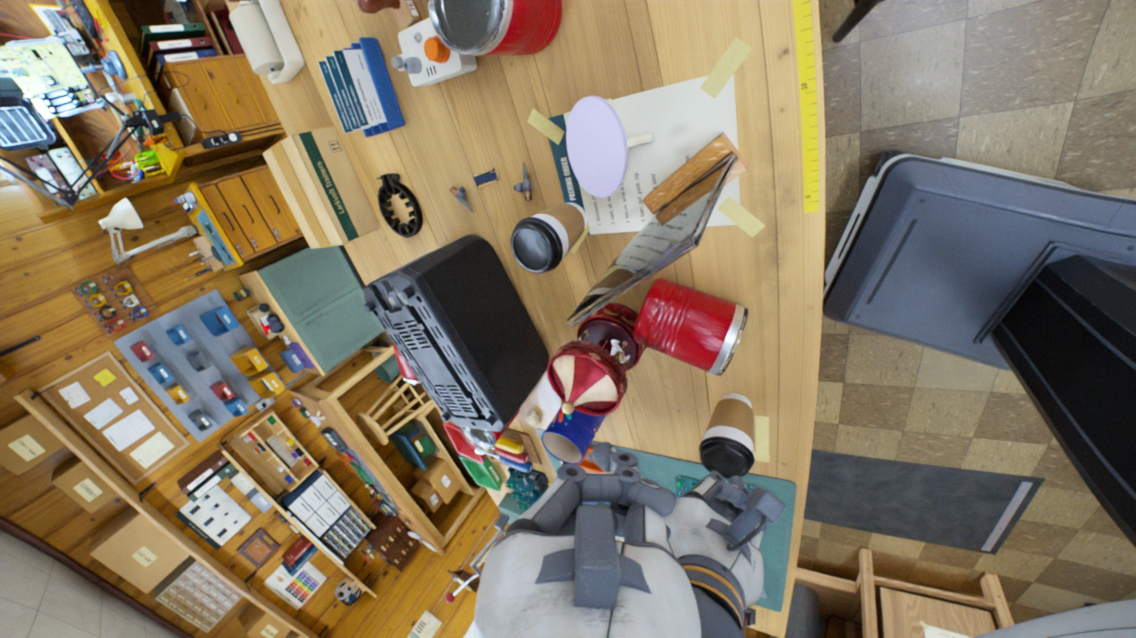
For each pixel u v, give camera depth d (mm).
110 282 1690
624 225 441
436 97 472
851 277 915
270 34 514
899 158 776
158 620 1753
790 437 484
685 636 120
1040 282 643
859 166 947
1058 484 1053
